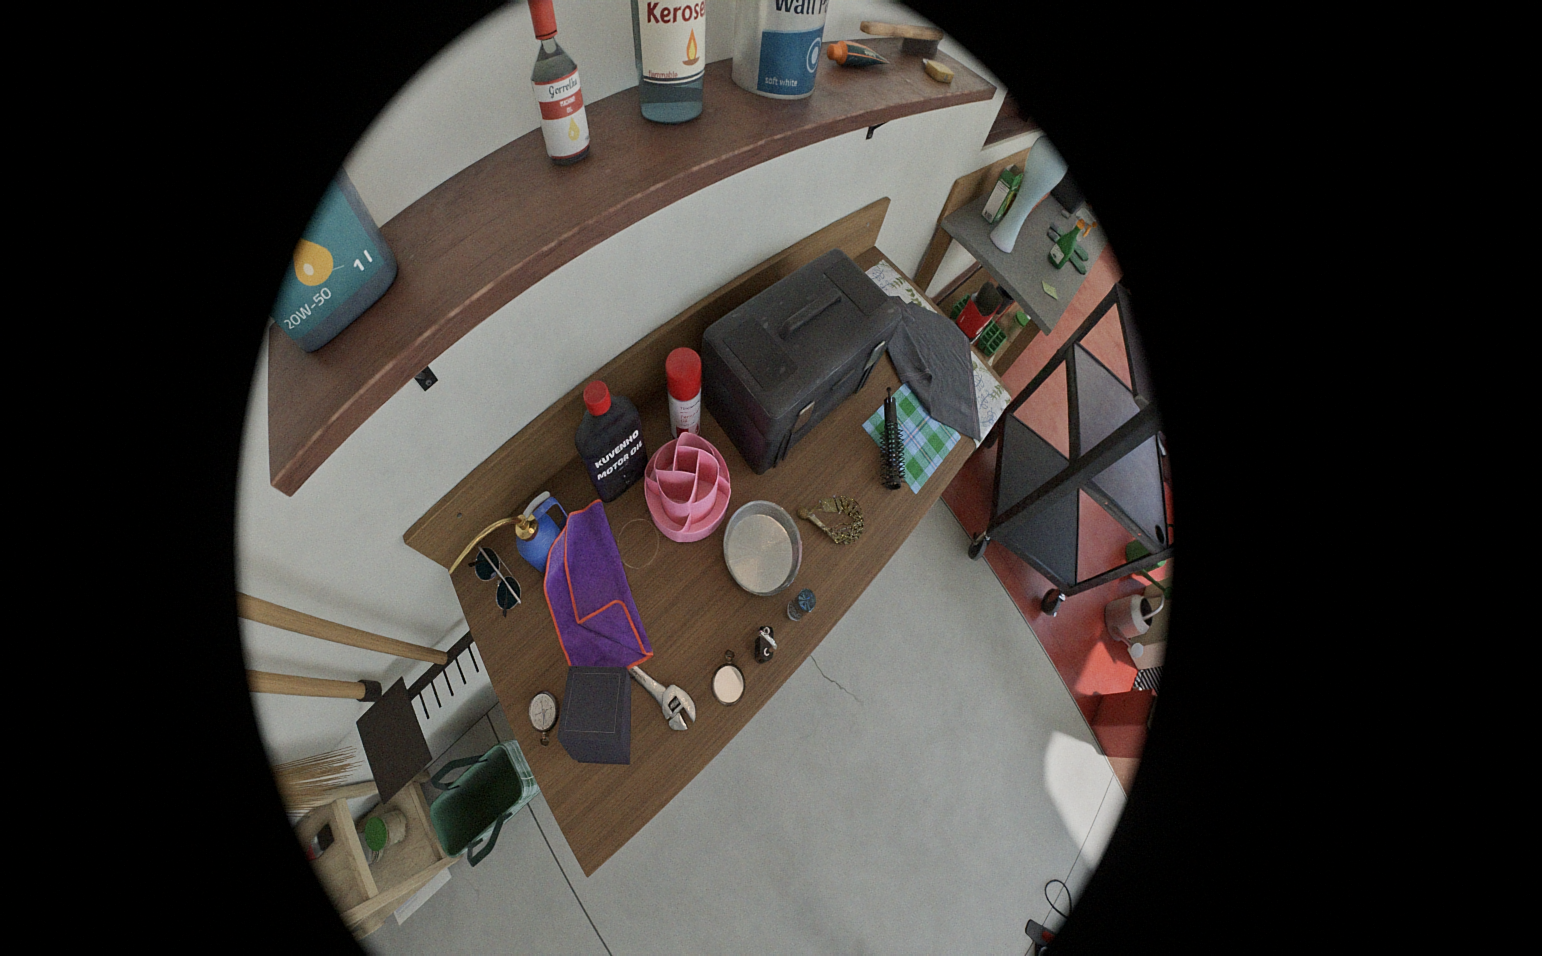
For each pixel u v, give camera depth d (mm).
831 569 688
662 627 651
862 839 1275
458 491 577
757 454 680
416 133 250
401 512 526
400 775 655
